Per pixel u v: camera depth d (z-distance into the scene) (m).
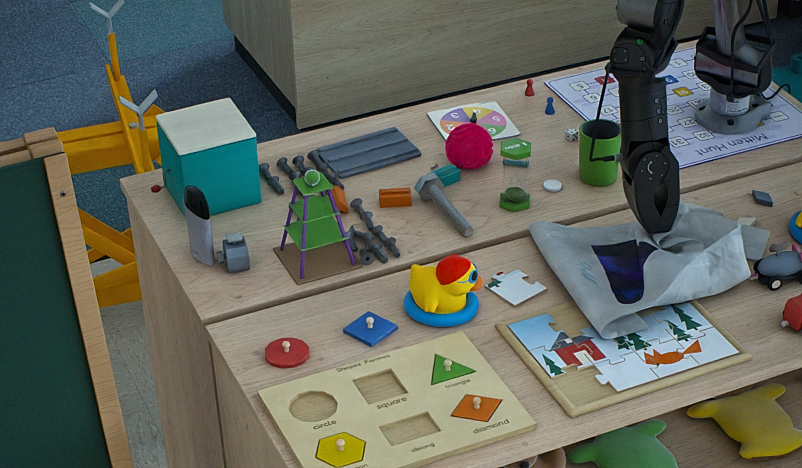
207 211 2.179
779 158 2.408
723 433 2.313
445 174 2.368
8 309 1.911
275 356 2.054
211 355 2.180
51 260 1.907
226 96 4.482
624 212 2.302
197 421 2.410
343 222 2.309
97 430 2.025
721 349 2.026
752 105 2.490
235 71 4.601
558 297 2.143
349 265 2.217
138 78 4.595
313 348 2.075
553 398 1.975
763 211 2.292
